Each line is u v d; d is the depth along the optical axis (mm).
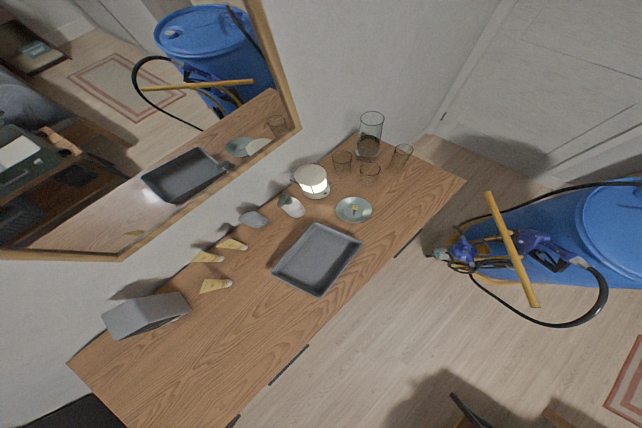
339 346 1387
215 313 663
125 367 621
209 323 654
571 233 740
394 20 574
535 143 1483
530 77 1175
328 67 530
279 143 579
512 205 1677
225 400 589
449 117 1663
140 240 486
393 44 648
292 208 656
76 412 849
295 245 694
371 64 644
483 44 1142
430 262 1548
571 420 1237
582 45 969
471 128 1653
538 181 1720
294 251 714
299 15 388
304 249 718
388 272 1532
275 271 682
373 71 677
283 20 375
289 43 413
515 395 1282
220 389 598
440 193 778
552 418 1193
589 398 1269
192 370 615
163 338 643
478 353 1357
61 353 608
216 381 604
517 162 1685
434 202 767
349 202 762
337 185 799
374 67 666
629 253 667
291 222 755
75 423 819
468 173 1779
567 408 1256
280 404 1293
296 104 545
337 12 437
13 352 487
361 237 731
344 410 1277
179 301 649
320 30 440
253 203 748
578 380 1299
